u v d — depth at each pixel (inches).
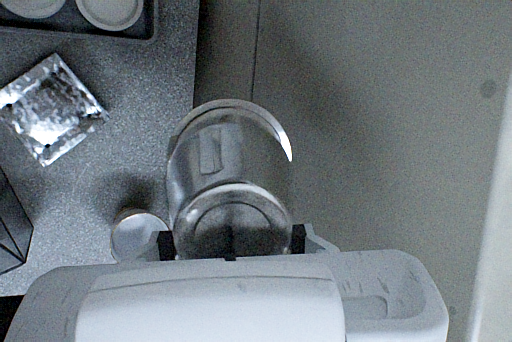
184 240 9.78
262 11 21.23
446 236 10.78
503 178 9.59
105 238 26.90
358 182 14.03
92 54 24.90
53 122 22.03
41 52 23.82
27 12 21.97
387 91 12.88
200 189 9.61
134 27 25.50
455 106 10.63
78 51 24.58
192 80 27.56
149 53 26.20
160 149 27.43
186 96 27.57
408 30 12.15
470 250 10.14
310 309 3.95
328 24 15.86
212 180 9.71
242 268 4.25
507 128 9.44
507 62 9.41
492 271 9.92
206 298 3.92
